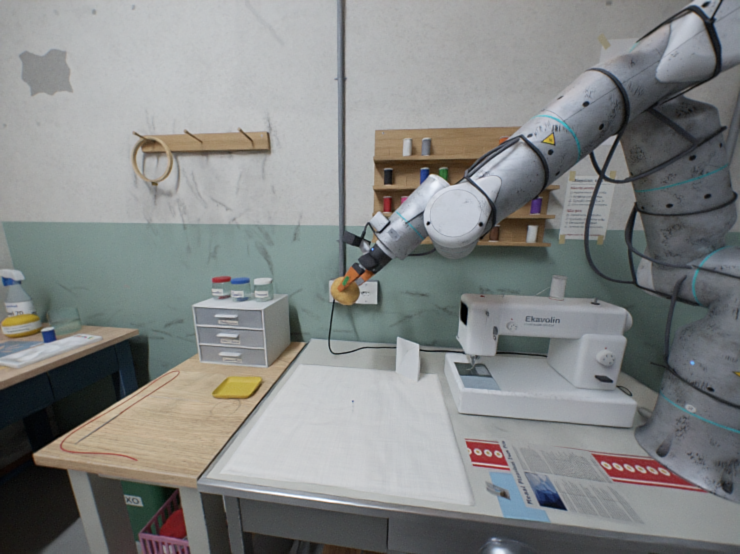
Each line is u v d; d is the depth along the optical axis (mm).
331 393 612
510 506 365
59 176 938
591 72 321
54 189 951
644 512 359
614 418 506
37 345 831
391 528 400
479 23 701
